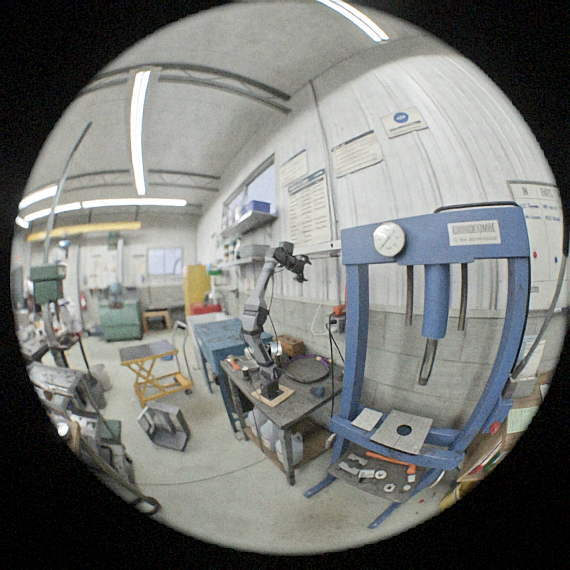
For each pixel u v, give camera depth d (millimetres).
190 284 2941
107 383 1048
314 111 1002
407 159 598
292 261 806
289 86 1037
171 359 2385
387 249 415
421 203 595
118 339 2636
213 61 543
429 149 494
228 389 1380
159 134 1303
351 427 495
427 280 377
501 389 130
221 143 1891
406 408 609
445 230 311
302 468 730
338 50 503
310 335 1171
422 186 574
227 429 1134
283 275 1391
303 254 894
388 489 236
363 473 398
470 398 346
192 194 3316
